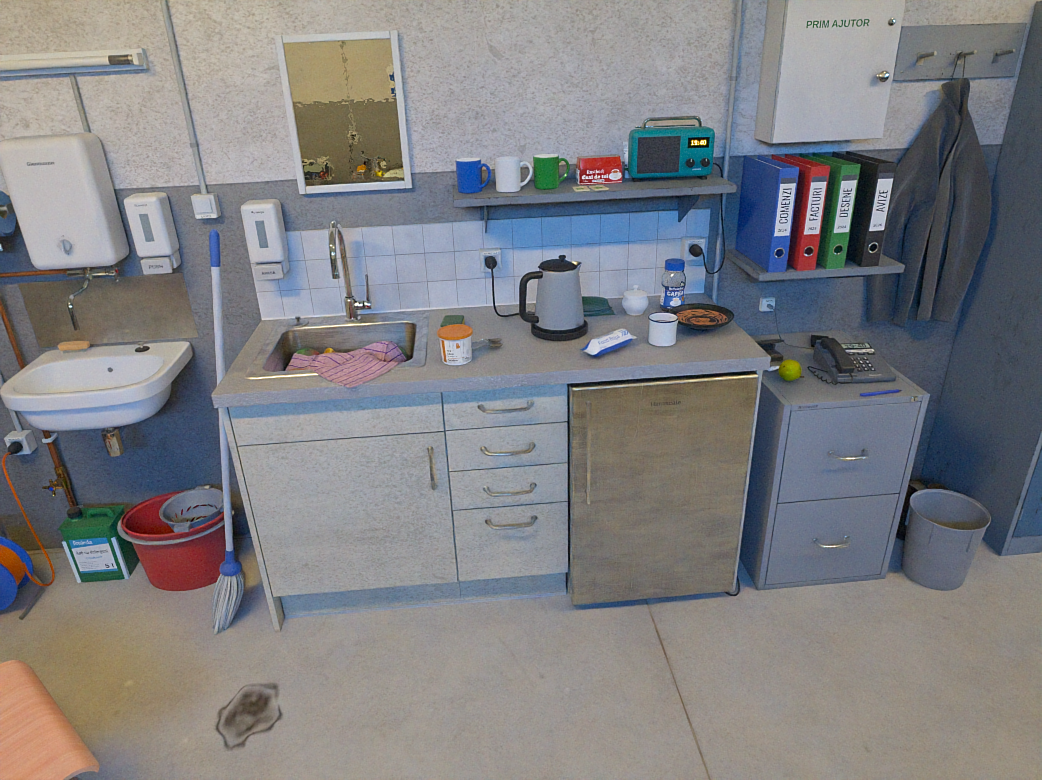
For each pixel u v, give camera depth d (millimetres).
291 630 2374
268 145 2240
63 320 2421
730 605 2403
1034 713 1975
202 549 2513
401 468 2135
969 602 2370
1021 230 2367
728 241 2500
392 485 2158
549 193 2141
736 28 2189
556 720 2021
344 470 2122
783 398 2188
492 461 2151
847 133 2223
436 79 2199
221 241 2355
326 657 2263
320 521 2192
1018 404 2435
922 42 2252
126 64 2086
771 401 2240
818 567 2439
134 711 2098
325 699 2115
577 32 2174
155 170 2243
